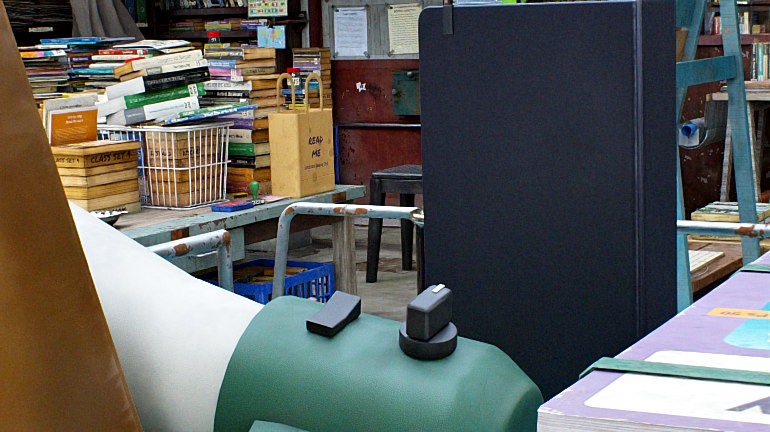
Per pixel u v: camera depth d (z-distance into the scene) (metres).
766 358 0.452
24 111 0.541
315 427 0.552
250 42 8.236
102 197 4.253
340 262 4.853
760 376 0.423
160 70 4.466
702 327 0.498
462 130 0.743
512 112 0.717
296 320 0.579
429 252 0.770
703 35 7.028
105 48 6.713
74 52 6.564
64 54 6.248
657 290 0.678
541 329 0.720
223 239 0.993
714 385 0.422
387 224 7.784
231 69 4.675
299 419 0.554
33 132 0.542
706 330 0.493
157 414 0.585
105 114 4.550
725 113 7.023
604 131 0.678
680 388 0.420
